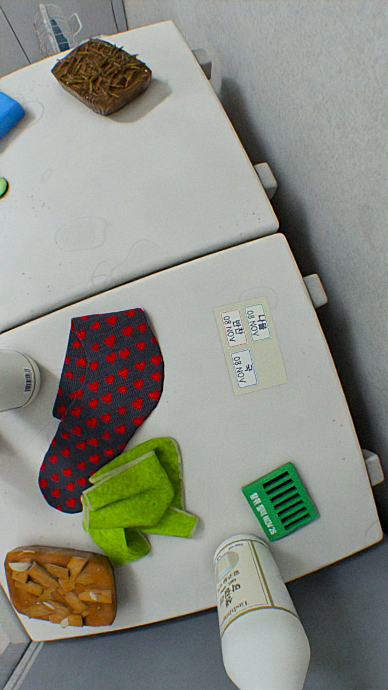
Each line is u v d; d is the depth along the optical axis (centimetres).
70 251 41.2
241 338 40.3
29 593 34.9
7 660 38.9
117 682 32.3
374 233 35.2
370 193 32.8
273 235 41.5
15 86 43.1
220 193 41.6
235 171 41.9
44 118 42.6
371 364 46.6
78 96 40.4
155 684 30.9
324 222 45.6
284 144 46.8
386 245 33.9
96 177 41.9
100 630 38.1
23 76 43.3
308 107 36.2
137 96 41.8
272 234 43.5
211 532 39.1
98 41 40.1
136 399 39.7
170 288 40.9
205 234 41.3
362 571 39.7
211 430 39.9
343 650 28.0
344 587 38.1
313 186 44.2
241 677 19.2
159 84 42.9
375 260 37.0
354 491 39.3
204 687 28.9
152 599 38.4
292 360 40.3
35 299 40.9
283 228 61.3
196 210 41.5
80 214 41.5
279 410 40.0
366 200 34.1
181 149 42.1
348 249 42.1
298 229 55.1
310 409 40.0
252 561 32.1
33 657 39.9
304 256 57.0
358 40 23.0
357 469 39.5
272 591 26.8
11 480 39.5
